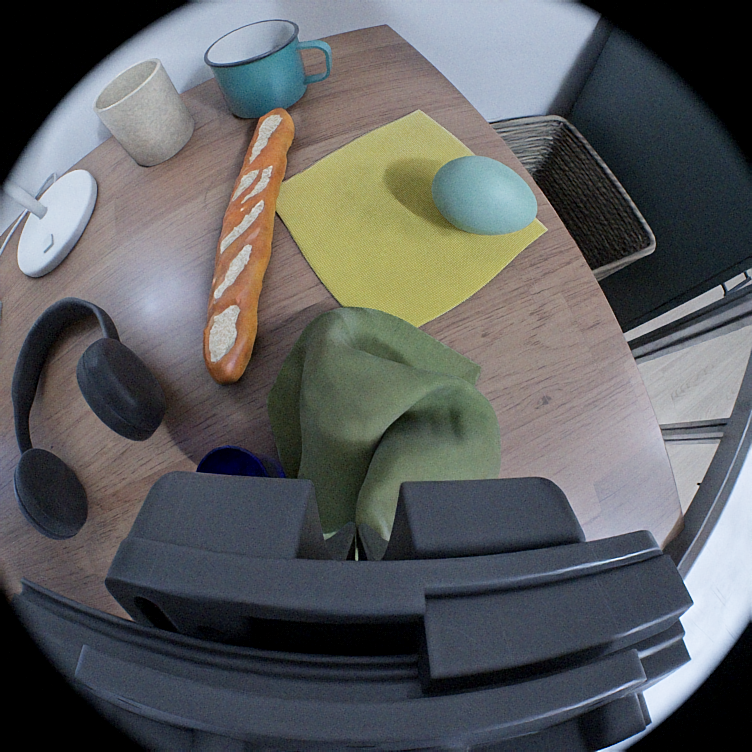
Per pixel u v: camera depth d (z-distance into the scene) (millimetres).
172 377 263
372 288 268
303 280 271
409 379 189
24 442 227
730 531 214
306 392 200
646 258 646
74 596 238
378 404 184
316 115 294
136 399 205
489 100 554
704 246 471
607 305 268
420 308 266
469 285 268
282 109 265
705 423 634
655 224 571
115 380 195
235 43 239
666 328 555
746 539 212
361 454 184
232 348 241
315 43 231
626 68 390
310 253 272
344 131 290
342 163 283
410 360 261
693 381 1009
